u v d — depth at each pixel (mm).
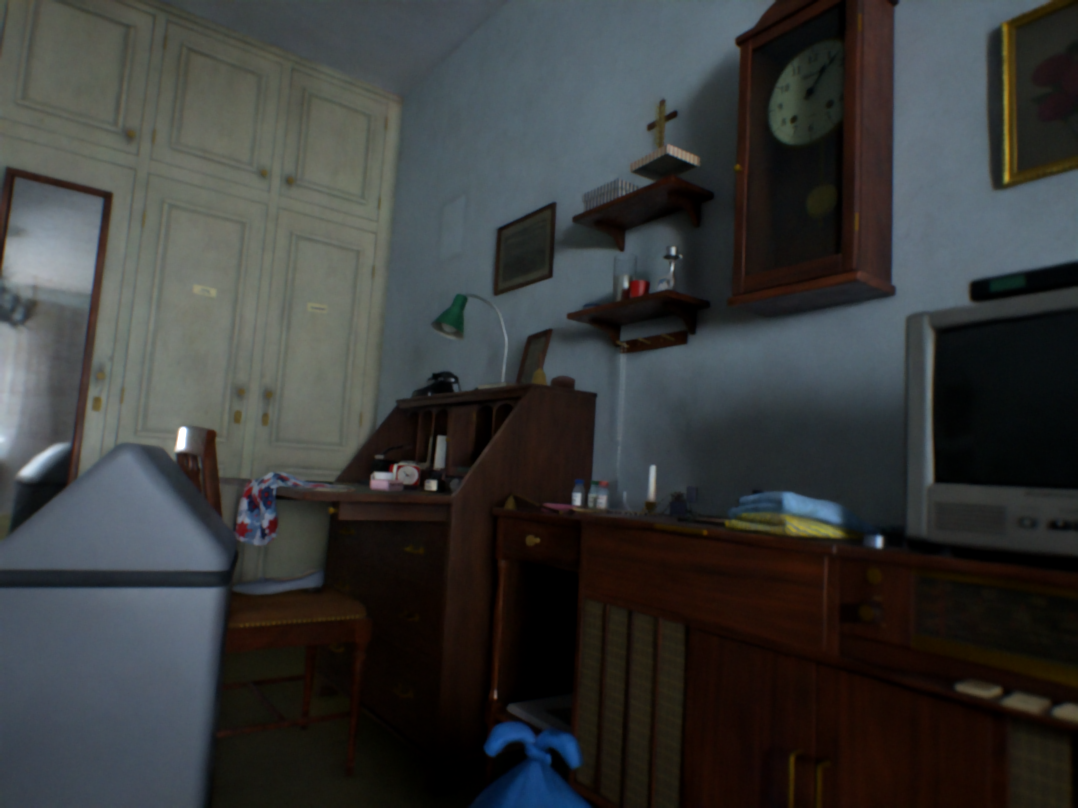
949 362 974
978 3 1382
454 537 1866
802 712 1044
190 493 1408
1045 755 804
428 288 3245
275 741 2086
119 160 2943
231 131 3211
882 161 1458
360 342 3533
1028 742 819
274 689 2558
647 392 2011
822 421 1556
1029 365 886
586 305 2061
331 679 2425
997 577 854
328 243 3454
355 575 2349
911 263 1433
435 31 3164
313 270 3405
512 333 2623
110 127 2920
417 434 2803
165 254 3029
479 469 1921
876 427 1455
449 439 2461
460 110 3178
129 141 2968
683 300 1795
